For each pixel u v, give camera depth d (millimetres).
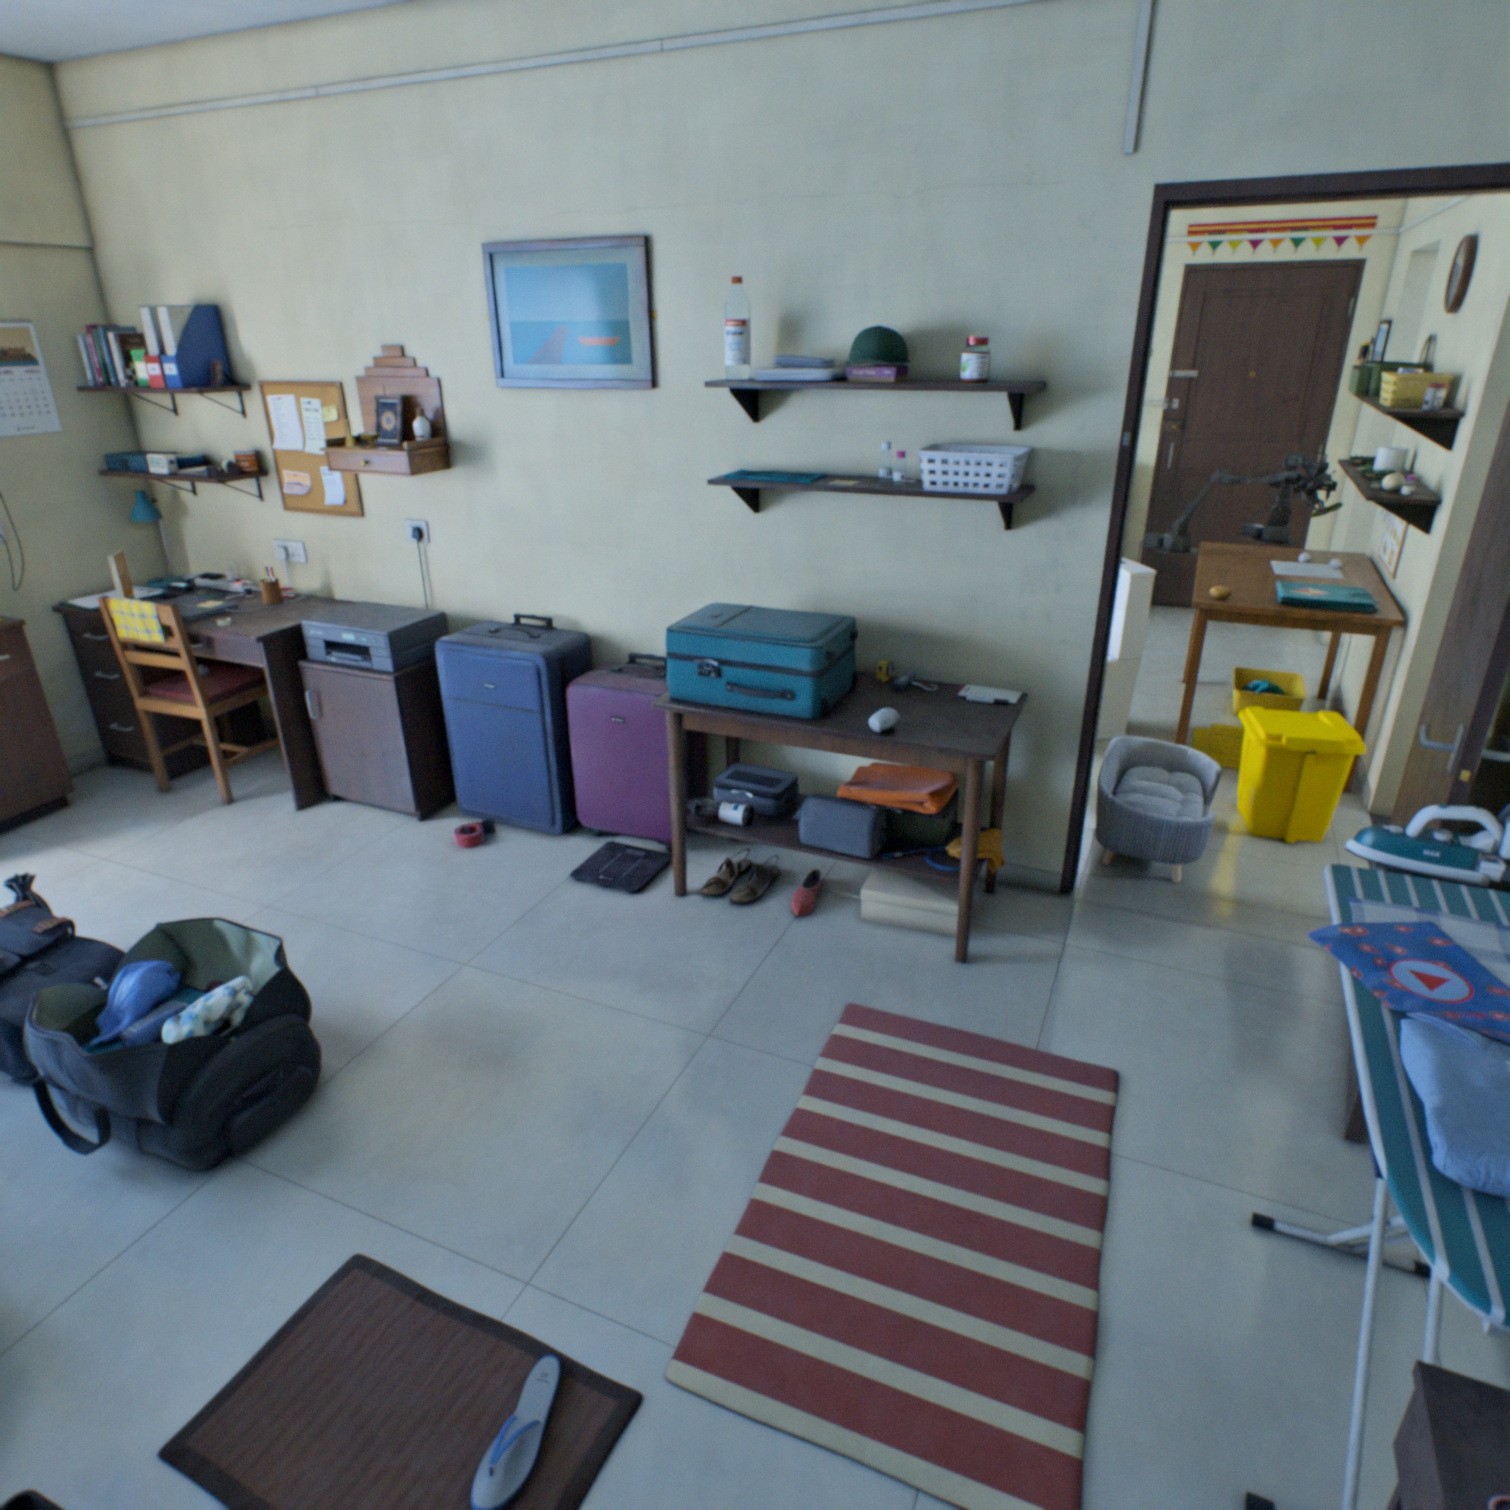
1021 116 2599
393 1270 2045
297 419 3975
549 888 3449
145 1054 2187
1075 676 3089
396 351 3659
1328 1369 1841
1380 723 3966
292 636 3854
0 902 3399
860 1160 2300
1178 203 2560
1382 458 4190
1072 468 2868
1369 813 3912
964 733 2833
